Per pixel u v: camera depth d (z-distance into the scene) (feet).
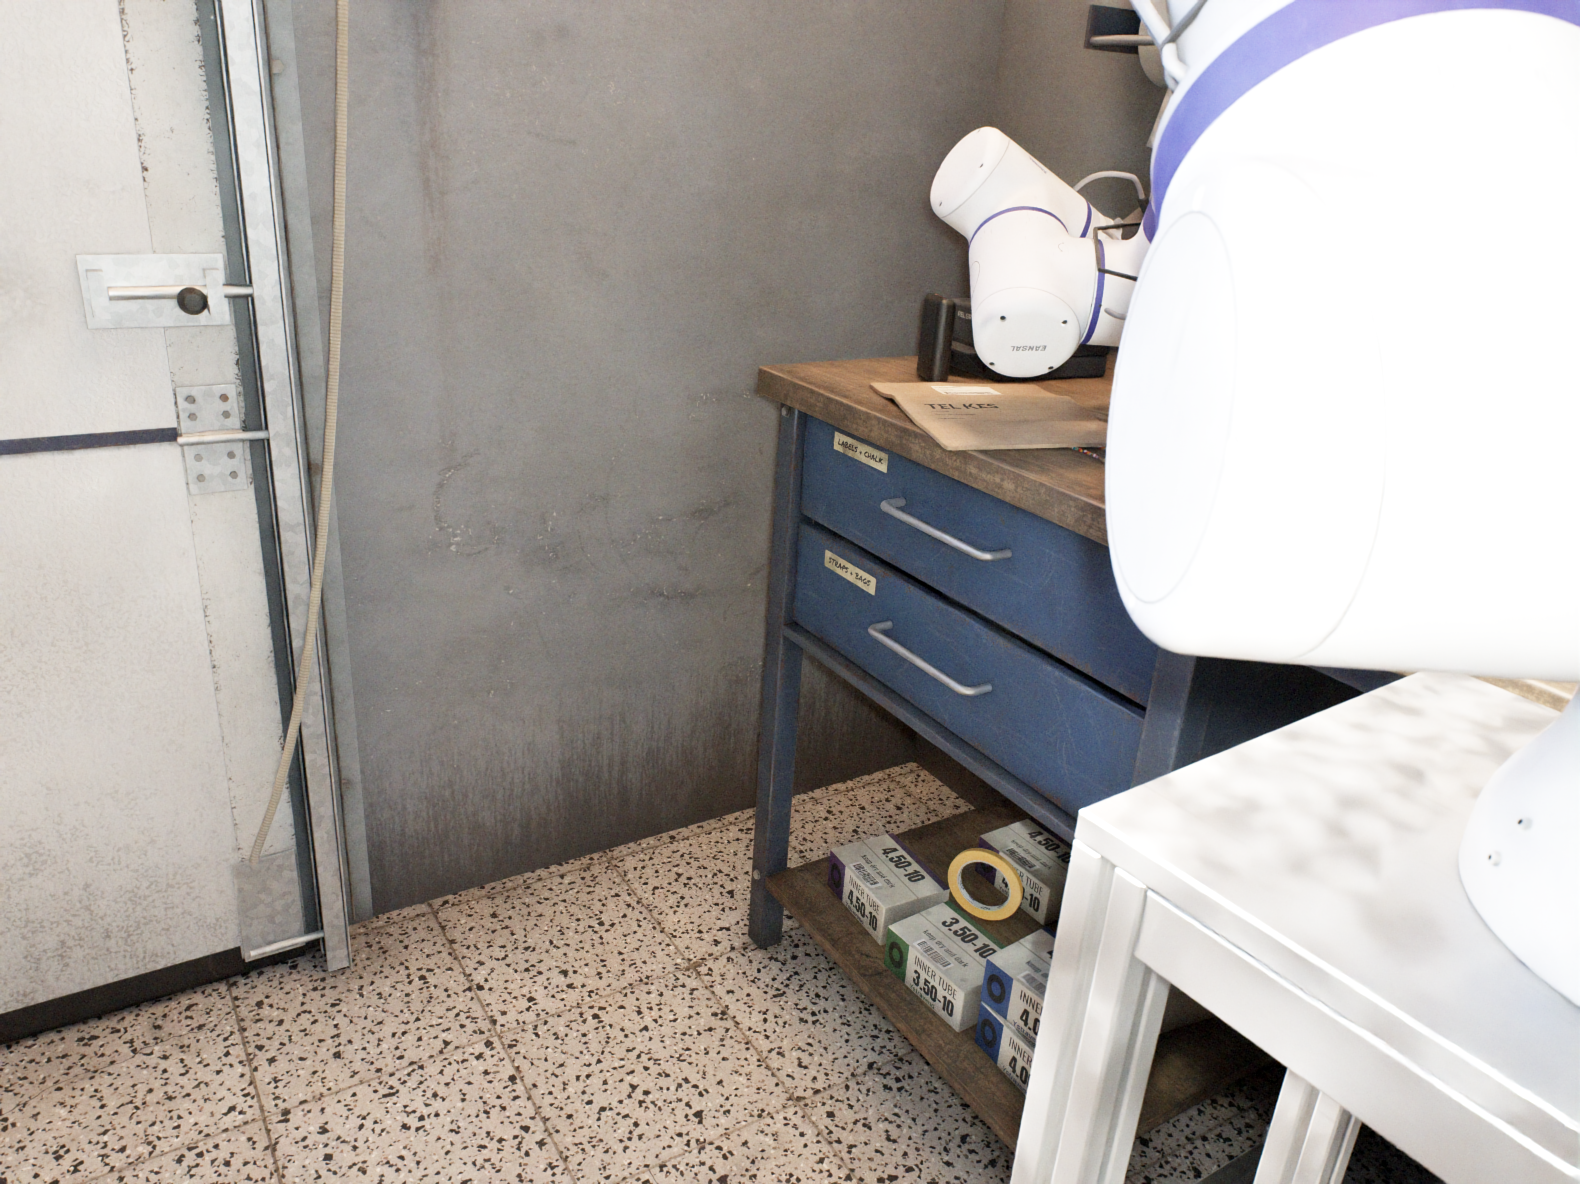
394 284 4.950
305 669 4.943
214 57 4.314
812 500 4.962
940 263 6.432
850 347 6.314
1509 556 1.045
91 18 3.938
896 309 6.386
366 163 4.725
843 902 5.605
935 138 6.124
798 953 5.953
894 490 4.462
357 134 4.670
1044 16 5.840
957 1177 4.758
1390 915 1.522
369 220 4.808
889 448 4.209
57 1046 5.089
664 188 5.433
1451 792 1.823
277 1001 5.417
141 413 4.441
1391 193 1.075
